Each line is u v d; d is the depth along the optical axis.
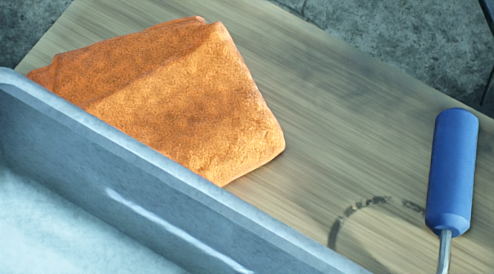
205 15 1.146
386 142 1.093
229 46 1.082
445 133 1.063
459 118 1.067
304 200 1.062
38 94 0.833
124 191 0.854
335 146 1.088
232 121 1.051
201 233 0.839
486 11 1.129
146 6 1.148
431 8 2.284
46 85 1.086
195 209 0.818
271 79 1.117
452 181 1.038
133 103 1.059
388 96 1.115
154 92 1.065
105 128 0.824
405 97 1.115
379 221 1.056
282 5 2.270
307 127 1.096
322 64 1.127
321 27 2.252
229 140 1.043
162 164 0.813
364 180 1.074
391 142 1.093
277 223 0.798
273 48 1.133
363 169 1.079
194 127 1.048
